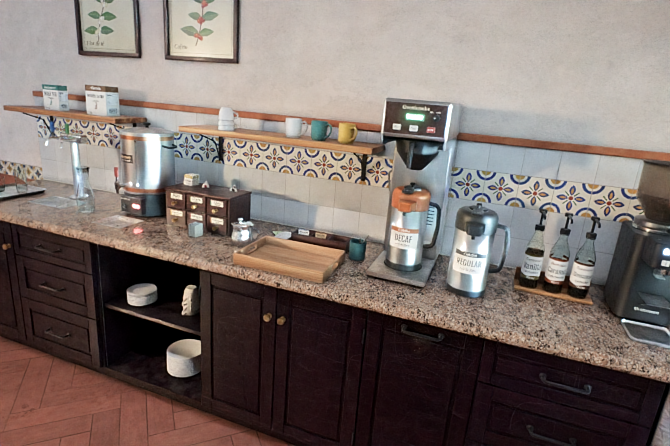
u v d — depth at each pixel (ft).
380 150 6.883
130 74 8.664
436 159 6.232
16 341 8.975
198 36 7.912
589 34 5.820
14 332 8.434
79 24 8.771
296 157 7.746
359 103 7.153
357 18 6.845
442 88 6.640
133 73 8.633
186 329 6.981
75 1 8.648
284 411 6.450
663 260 4.746
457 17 6.338
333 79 7.214
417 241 6.002
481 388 5.244
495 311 5.337
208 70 8.014
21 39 9.485
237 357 6.538
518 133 6.411
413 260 6.070
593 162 6.120
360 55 6.964
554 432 5.057
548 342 4.740
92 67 8.966
